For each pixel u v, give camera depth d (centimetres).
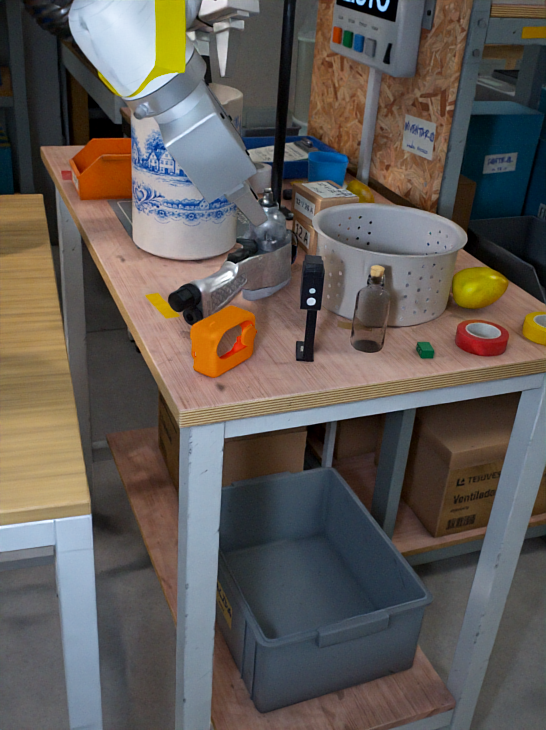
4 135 274.4
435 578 192.9
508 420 187.3
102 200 136.7
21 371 86.9
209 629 104.7
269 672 126.9
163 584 155.0
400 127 146.4
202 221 112.9
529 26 130.4
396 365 94.4
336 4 152.8
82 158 142.2
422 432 184.8
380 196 149.8
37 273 109.0
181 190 110.1
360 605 153.2
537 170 202.2
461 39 127.6
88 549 71.9
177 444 172.2
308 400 88.3
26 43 310.9
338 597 154.6
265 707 130.9
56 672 162.1
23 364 88.2
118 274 110.9
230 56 96.5
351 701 135.3
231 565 159.9
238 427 91.0
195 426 88.2
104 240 121.3
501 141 186.0
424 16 134.4
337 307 106.6
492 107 188.3
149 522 170.0
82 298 173.5
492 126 183.3
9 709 154.1
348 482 203.0
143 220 114.3
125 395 252.8
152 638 171.2
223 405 84.4
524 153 189.9
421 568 195.5
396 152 148.7
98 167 134.2
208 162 72.2
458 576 194.1
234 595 131.7
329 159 136.0
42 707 155.0
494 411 190.3
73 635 76.5
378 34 140.6
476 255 182.8
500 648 175.8
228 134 71.0
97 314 299.3
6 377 85.6
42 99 322.7
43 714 153.7
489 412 189.7
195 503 93.5
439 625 180.2
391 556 143.5
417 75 139.2
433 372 93.6
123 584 184.0
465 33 127.4
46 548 173.0
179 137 70.2
